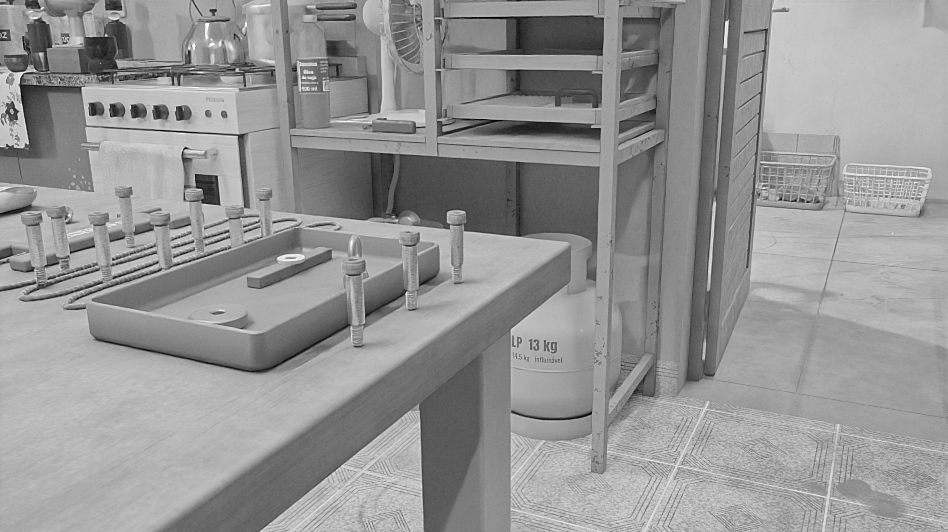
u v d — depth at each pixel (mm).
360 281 386
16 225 648
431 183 2514
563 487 1886
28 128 2497
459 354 436
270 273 478
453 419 572
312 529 1739
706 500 1829
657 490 1870
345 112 2401
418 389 399
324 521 1767
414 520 1767
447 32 2366
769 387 2389
